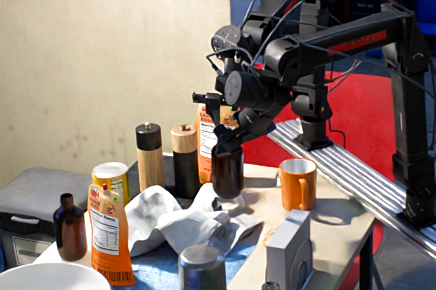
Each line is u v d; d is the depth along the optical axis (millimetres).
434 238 2320
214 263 1823
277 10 2414
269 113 2139
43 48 3432
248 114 2164
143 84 3351
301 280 2242
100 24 3323
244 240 2408
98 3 3296
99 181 2473
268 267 2150
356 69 5228
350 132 3015
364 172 2596
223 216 2393
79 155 3545
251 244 2391
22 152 3625
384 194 2509
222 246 2383
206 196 2487
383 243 3833
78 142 3526
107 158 3510
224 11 3154
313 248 2367
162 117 3373
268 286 2085
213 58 3227
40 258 2380
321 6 2583
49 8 3366
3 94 3559
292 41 2138
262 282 2259
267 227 2453
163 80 3319
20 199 3368
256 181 2647
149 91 3353
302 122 2706
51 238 3363
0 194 3404
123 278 2258
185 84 3297
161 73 3312
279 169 2697
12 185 3448
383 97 2951
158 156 2562
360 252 2641
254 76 2104
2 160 3669
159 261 2346
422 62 2193
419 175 2298
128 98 3391
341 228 2435
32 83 3500
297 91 2673
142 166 2569
